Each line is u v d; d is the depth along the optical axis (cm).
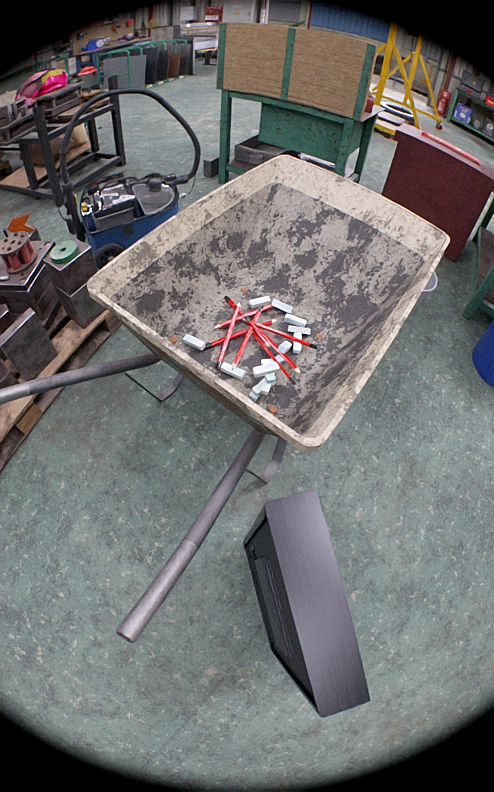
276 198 119.3
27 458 126.6
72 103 176.8
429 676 91.9
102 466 128.0
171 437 135.1
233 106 313.9
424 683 90.5
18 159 258.3
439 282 185.7
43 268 123.9
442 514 124.6
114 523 118.6
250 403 72.3
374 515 124.5
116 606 104.5
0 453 124.5
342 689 44.6
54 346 135.3
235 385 103.1
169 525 119.9
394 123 317.9
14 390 74.6
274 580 72.1
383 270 109.3
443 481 131.1
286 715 87.1
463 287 186.6
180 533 118.9
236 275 122.3
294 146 173.9
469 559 115.3
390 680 92.8
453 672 91.3
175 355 77.8
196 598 108.4
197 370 75.9
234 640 101.9
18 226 134.2
